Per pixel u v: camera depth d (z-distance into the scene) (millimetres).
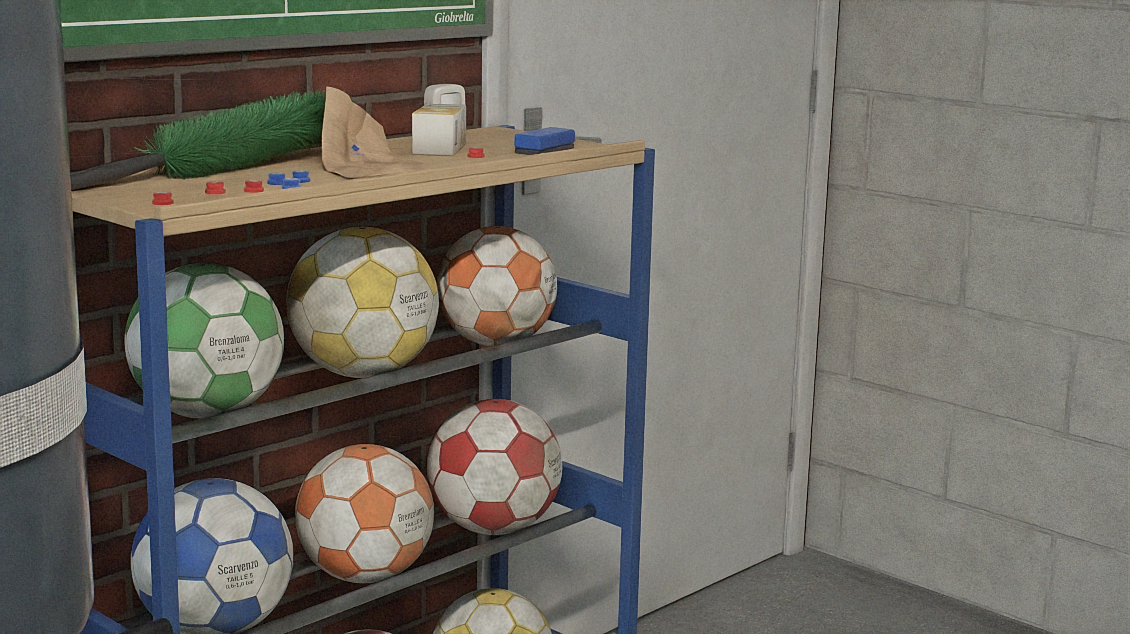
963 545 3397
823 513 3640
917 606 3390
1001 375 3265
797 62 3314
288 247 2449
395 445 2692
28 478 1128
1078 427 3166
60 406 1151
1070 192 3094
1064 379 3169
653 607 3316
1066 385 3169
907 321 3399
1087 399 3143
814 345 3537
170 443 1935
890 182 3370
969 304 3289
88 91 2154
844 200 3457
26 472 1125
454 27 2581
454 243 2507
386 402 2658
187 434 2050
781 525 3610
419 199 2624
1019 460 3270
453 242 2699
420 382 2706
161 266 1878
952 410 3359
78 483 1198
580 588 3129
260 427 2476
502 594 2657
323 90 2343
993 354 3270
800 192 3412
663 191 3079
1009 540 3317
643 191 2488
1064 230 3116
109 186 2070
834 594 3439
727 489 3428
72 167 2159
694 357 3253
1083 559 3207
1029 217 3163
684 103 3074
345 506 2311
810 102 3371
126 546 2339
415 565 2782
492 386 2815
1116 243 3047
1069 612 3249
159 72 2227
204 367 2044
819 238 3470
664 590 3333
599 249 2976
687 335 3222
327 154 2238
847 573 3548
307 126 2267
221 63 2298
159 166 2146
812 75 3356
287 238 2444
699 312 3236
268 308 2111
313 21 2376
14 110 1071
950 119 3247
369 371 2283
